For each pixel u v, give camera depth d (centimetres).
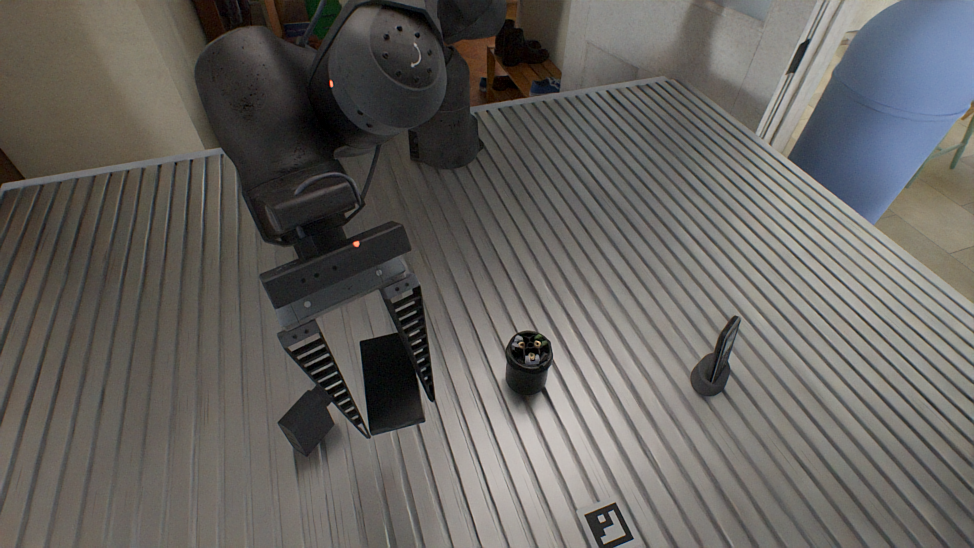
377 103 40.4
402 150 122.2
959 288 220.7
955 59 163.5
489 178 115.7
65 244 97.5
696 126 133.9
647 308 90.3
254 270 94.1
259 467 69.2
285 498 66.5
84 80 140.5
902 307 92.0
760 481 69.6
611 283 94.2
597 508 66.7
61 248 96.7
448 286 92.7
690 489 68.7
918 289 95.2
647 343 85.5
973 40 161.8
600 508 66.7
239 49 41.1
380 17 40.0
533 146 124.9
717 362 74.0
